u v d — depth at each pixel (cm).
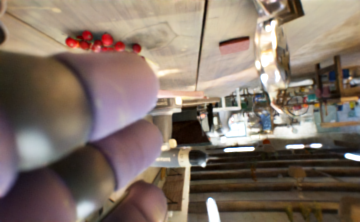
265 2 13.6
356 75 341.6
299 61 339.7
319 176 500.2
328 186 416.7
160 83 38.2
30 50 18.6
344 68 332.5
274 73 12.7
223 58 25.3
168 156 51.0
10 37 16.1
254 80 485.3
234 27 16.8
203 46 20.5
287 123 827.2
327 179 483.7
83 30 15.3
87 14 13.3
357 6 16.4
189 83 40.9
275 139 828.0
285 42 15.0
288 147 758.9
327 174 461.3
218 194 422.7
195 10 13.6
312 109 822.3
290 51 25.6
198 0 12.6
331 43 264.8
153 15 13.8
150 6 12.8
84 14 13.2
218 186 433.4
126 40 17.4
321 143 814.0
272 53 12.2
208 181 509.2
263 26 13.1
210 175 520.7
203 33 17.9
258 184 426.9
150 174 149.0
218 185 433.5
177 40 18.3
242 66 30.6
